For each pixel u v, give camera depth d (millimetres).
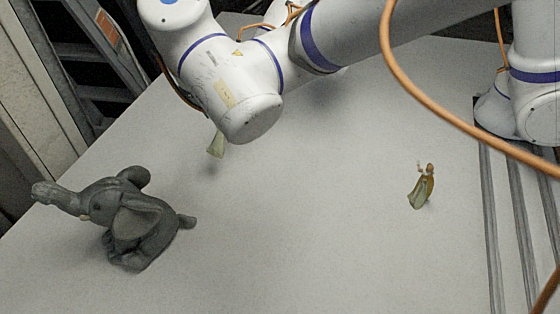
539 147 1039
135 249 821
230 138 513
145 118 1224
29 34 1021
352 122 1174
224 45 521
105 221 734
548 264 813
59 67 1133
